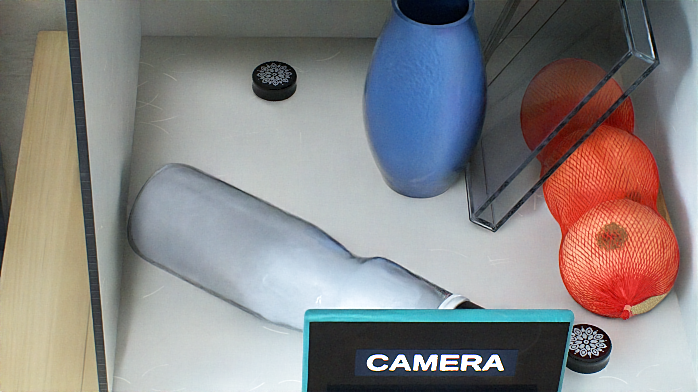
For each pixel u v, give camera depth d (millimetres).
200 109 1383
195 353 1199
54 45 1443
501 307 1241
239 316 1225
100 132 1076
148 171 1329
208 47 1439
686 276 1225
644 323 1235
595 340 1202
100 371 1127
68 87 1405
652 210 1212
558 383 1009
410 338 979
